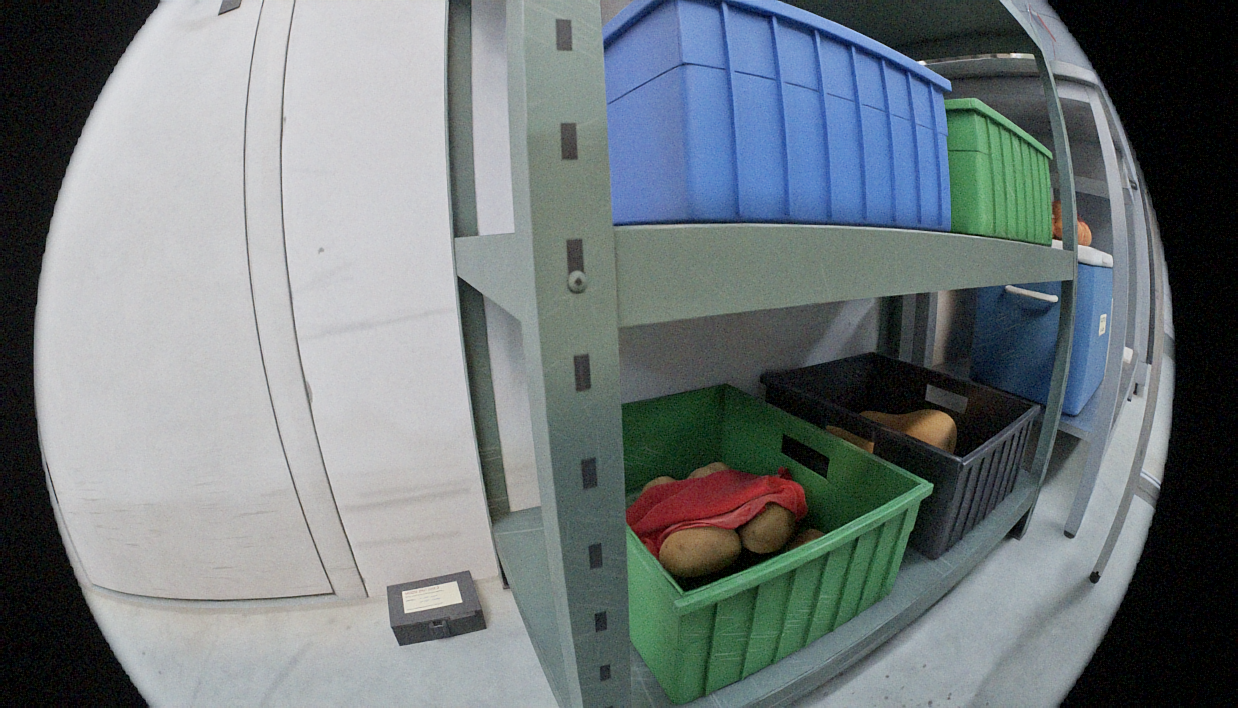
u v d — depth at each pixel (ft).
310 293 1.814
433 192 1.917
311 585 2.107
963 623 1.624
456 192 1.935
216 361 1.729
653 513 1.943
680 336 2.511
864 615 1.452
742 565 1.836
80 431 1.364
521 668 1.806
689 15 0.748
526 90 0.597
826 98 0.887
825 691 1.513
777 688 1.224
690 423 2.494
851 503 1.736
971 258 1.082
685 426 2.487
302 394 1.881
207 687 1.267
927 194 1.103
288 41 1.487
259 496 1.923
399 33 1.667
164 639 1.421
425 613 1.950
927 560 1.653
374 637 1.916
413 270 1.964
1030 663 1.159
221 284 1.673
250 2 1.329
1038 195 1.449
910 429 2.307
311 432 1.929
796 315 2.777
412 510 2.193
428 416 2.129
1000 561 1.934
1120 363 1.485
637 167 1.003
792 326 2.783
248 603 1.967
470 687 1.683
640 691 1.283
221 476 1.825
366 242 1.860
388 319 1.970
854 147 0.961
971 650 1.442
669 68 0.814
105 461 1.482
